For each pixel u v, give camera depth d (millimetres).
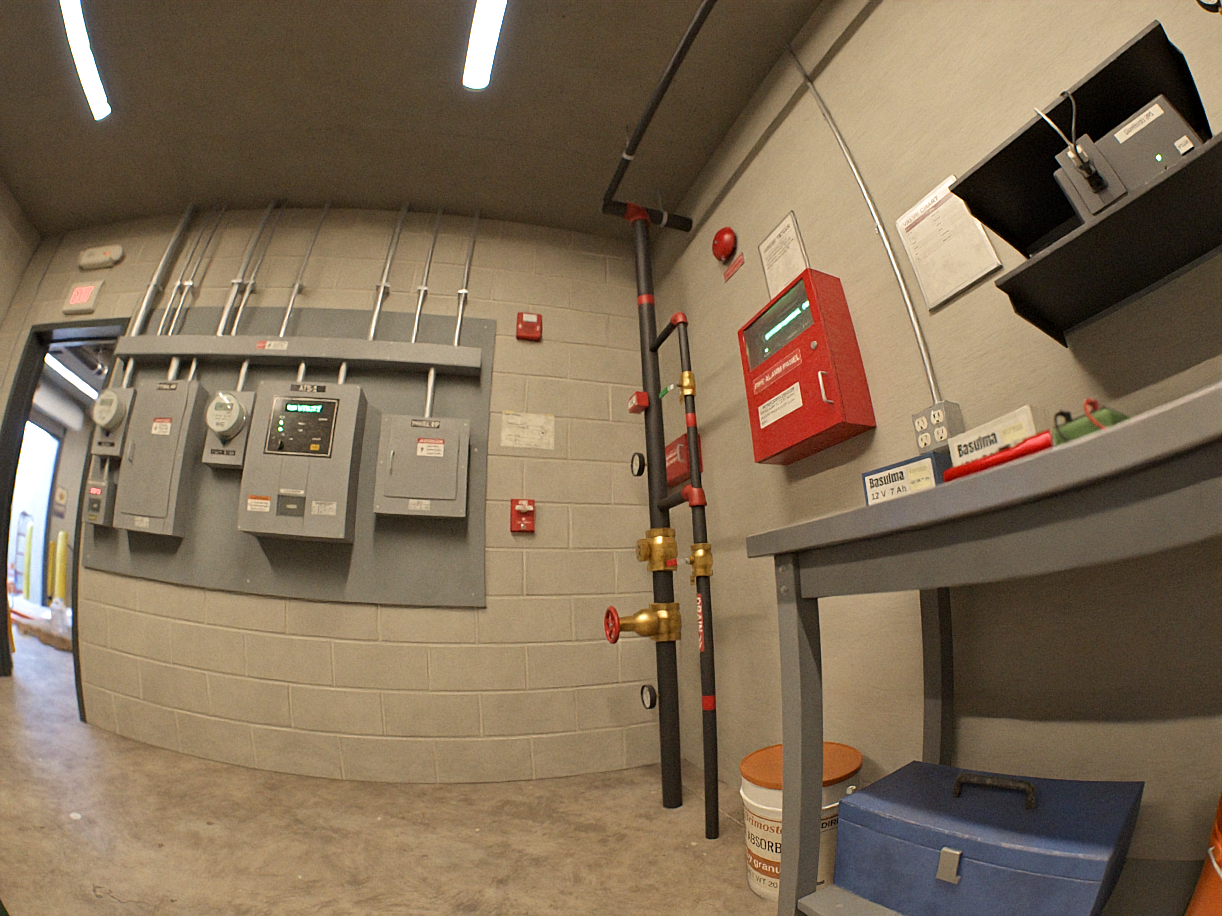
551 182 2162
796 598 706
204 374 1615
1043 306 569
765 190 1612
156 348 1448
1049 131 417
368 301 2022
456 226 2293
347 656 1598
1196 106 202
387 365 1907
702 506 1456
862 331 1184
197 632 1360
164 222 1647
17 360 1071
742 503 1719
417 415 1954
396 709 1606
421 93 1521
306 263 1881
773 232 1553
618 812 1398
